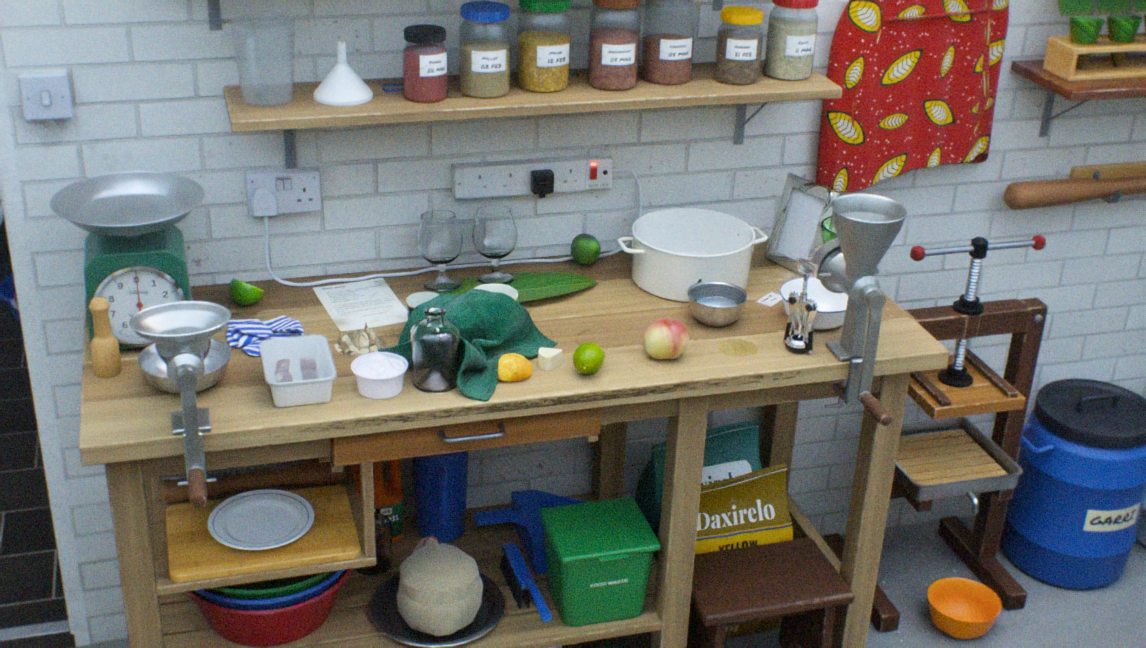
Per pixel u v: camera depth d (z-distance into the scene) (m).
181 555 2.639
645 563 2.896
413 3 2.757
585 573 2.864
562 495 3.391
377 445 2.560
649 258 2.894
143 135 2.726
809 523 3.341
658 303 2.891
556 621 2.952
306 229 2.906
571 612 2.912
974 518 3.791
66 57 2.622
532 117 2.933
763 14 2.973
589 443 3.345
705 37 2.960
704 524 3.156
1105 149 3.377
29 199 2.721
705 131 3.059
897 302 3.410
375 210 2.929
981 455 3.394
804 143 3.141
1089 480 3.366
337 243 2.939
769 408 3.403
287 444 2.529
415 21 2.774
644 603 3.016
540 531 3.108
